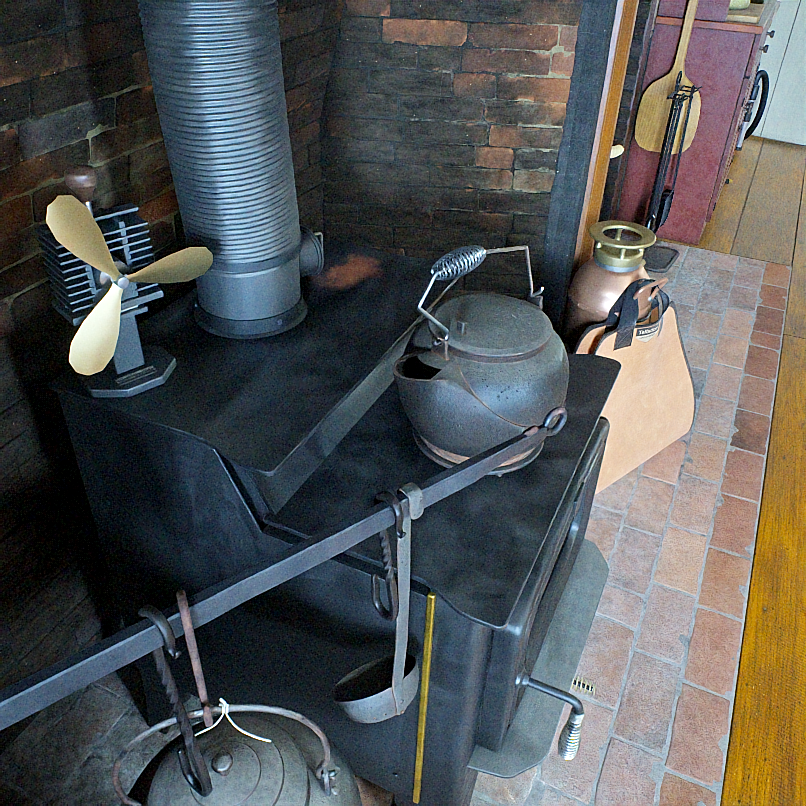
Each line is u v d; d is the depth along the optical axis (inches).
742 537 75.63
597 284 71.59
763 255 130.11
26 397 48.69
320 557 25.84
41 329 48.36
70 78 42.24
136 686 60.49
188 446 37.38
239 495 37.68
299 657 43.27
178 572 44.15
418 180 73.85
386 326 45.40
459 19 65.52
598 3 63.62
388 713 34.57
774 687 61.96
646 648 64.69
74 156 45.46
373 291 48.97
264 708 26.83
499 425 37.85
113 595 62.77
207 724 25.58
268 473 34.60
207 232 40.33
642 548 74.08
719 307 114.44
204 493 38.88
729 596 69.52
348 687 37.58
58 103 42.27
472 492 40.21
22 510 50.95
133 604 48.69
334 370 41.42
